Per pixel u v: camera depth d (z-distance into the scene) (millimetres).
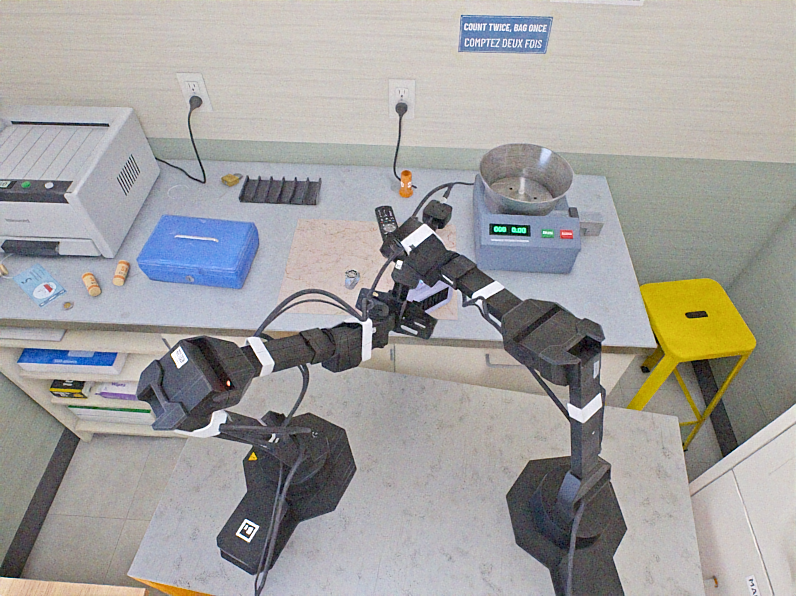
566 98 1367
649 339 1182
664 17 1192
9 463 1592
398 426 1035
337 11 1218
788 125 1394
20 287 1252
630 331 1195
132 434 1836
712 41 1229
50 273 1282
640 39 1235
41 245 1249
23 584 986
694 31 1213
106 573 1651
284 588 853
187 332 1208
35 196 1149
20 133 1328
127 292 1247
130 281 1269
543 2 1181
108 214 1269
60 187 1150
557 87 1344
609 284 1282
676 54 1259
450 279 785
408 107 1405
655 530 917
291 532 900
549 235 1220
